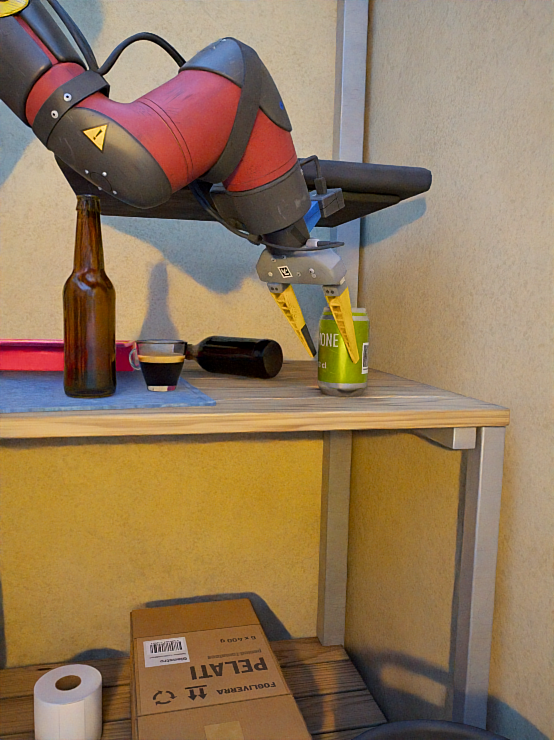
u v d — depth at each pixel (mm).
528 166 726
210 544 1316
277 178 611
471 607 748
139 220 1206
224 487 1308
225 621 1092
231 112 554
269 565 1352
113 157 515
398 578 1092
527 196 728
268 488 1330
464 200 869
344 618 1324
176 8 1177
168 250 1225
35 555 1236
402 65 1071
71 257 1186
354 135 1206
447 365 917
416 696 1022
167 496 1283
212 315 1260
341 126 1199
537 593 712
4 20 499
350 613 1340
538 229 708
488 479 731
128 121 514
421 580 1003
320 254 669
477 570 742
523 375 737
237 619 1099
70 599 1262
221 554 1324
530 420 724
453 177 899
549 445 690
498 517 740
